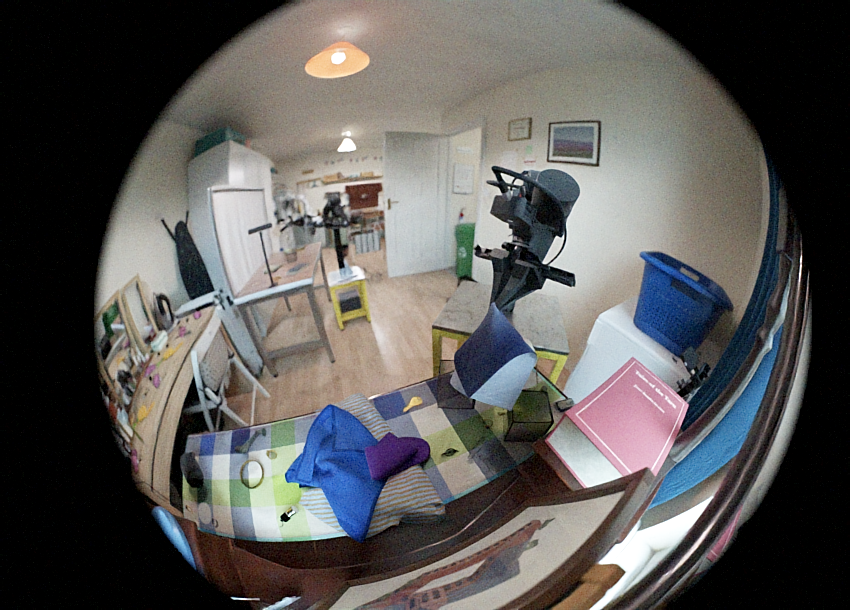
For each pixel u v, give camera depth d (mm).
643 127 562
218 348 734
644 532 209
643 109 484
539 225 290
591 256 1242
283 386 1310
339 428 366
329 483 265
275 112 1045
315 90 963
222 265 817
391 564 154
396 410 445
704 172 378
